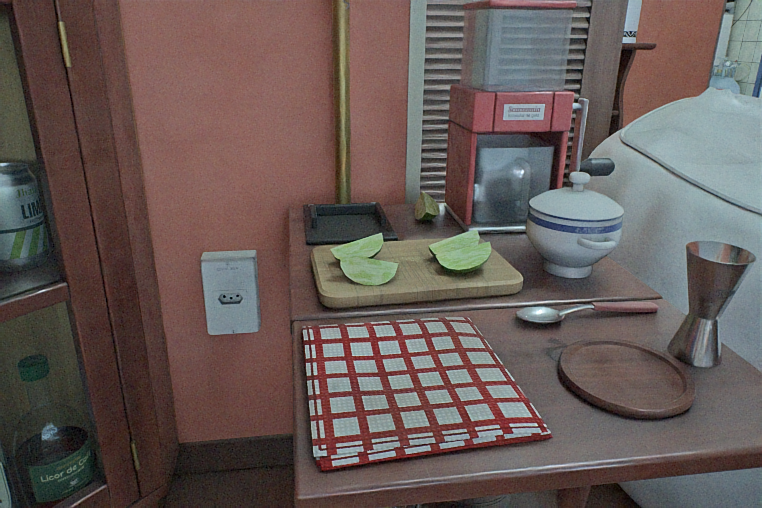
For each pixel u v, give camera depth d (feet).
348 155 2.517
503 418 1.212
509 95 2.200
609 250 1.863
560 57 5.012
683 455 1.160
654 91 9.122
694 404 1.310
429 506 2.611
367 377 1.353
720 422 1.253
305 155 2.679
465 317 1.655
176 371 2.971
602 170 2.521
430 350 1.467
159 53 2.437
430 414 1.222
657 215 2.629
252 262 2.690
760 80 15.225
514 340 1.557
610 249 1.863
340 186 2.554
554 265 1.960
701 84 9.198
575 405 1.300
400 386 1.325
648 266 2.595
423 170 5.223
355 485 1.070
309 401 1.260
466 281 1.781
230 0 2.406
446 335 1.523
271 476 3.180
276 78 2.541
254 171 2.670
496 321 1.652
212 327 2.774
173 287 2.809
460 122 2.377
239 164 2.649
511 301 1.771
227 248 2.781
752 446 1.186
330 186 2.749
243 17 2.436
